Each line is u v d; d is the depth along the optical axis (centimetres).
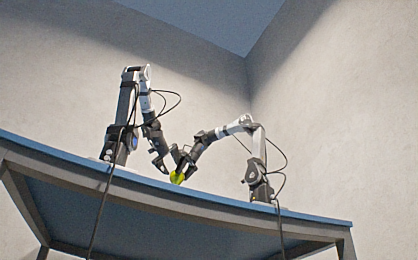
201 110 274.0
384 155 127.8
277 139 240.4
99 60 249.1
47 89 197.2
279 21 325.3
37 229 91.0
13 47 203.9
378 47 154.6
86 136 190.0
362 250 117.8
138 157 201.8
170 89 272.1
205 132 120.7
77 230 98.9
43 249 115.2
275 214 72.6
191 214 62.4
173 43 333.7
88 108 207.0
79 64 232.5
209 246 100.1
